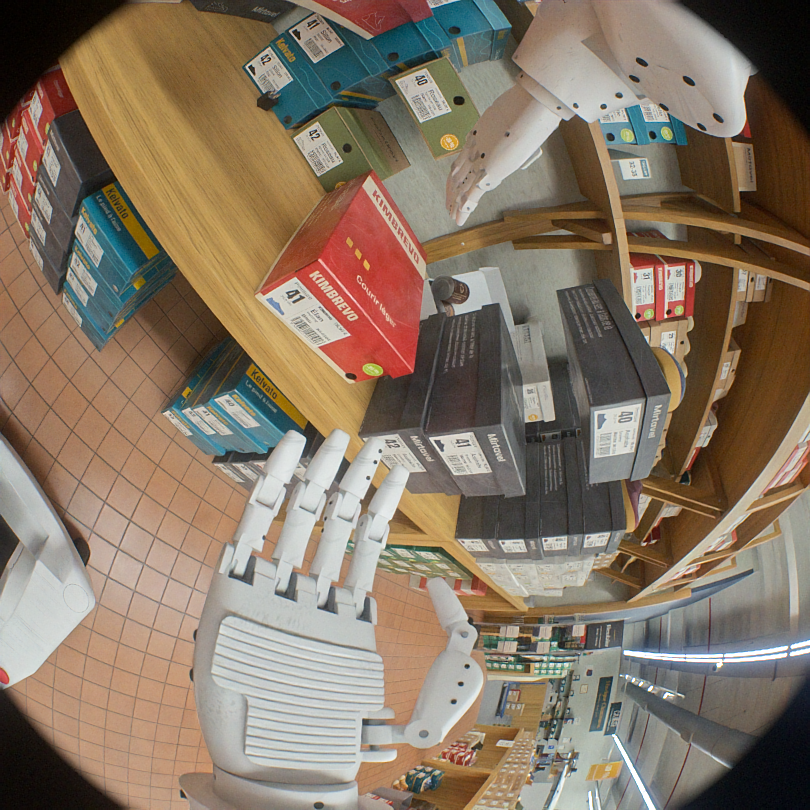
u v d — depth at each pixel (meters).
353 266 0.389
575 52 0.075
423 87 0.354
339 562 0.138
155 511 0.791
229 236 0.350
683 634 3.417
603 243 0.603
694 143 0.339
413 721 0.080
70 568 0.299
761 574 1.631
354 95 0.435
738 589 2.139
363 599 0.135
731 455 0.887
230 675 0.064
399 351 0.469
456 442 0.495
